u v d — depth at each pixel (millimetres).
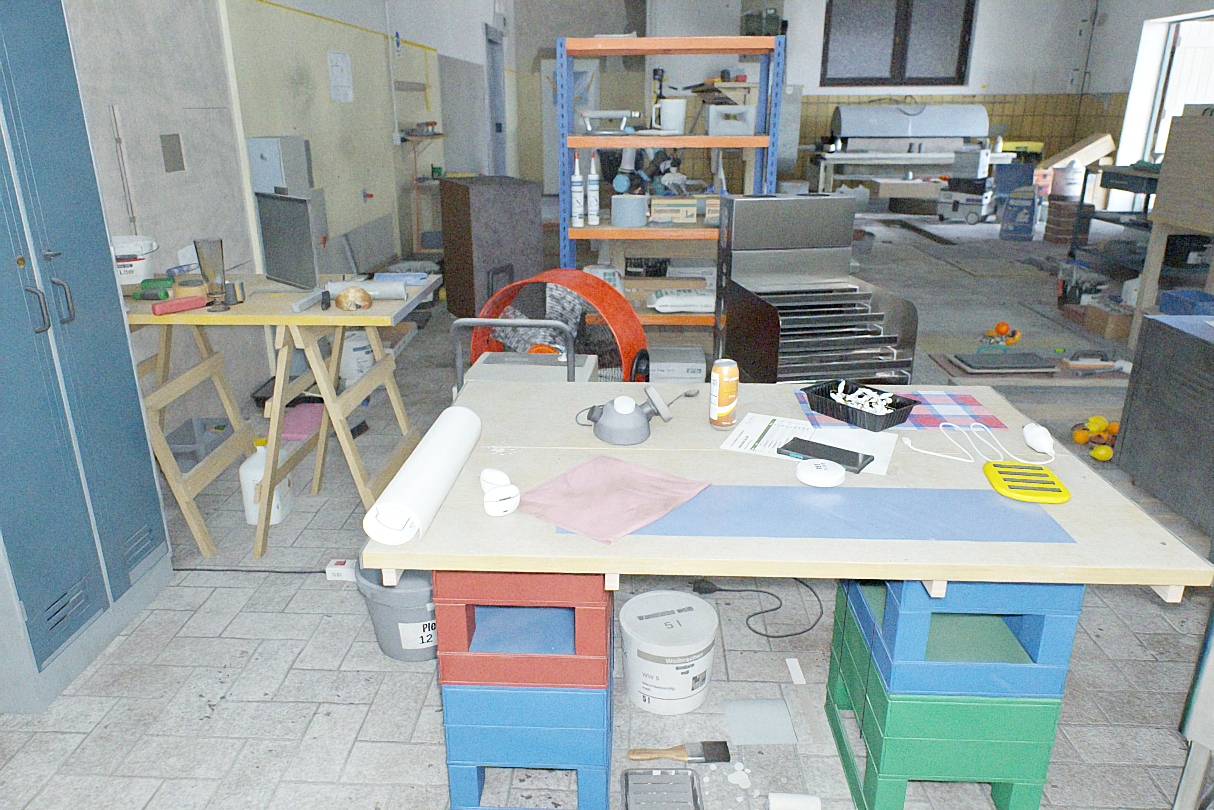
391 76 6317
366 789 1746
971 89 12066
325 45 4955
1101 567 1159
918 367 4529
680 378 3816
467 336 5180
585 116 3543
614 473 1455
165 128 3311
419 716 1954
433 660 2151
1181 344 2498
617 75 12757
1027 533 1247
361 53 5598
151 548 2396
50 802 1717
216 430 3639
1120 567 1158
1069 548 1207
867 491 1385
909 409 1661
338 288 2456
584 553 1199
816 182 12247
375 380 2736
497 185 4867
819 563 1177
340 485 3148
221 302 2464
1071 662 2132
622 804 1635
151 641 2233
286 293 2586
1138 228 6454
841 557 1186
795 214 2984
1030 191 8549
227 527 2837
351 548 2699
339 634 2259
